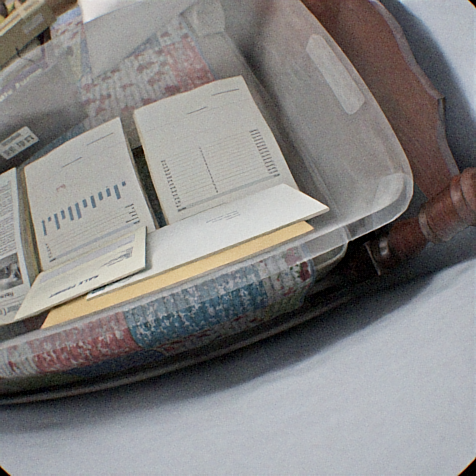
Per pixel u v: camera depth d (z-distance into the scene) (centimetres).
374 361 18.4
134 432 21.1
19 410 48.8
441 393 8.6
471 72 22.4
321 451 9.4
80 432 23.5
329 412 13.4
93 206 44.9
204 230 38.5
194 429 18.7
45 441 19.8
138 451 15.7
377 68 30.8
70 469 12.3
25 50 48.5
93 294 31.2
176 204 45.6
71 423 29.0
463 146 29.9
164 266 32.5
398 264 44.8
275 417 16.1
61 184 45.0
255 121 48.4
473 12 16.2
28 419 34.6
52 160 45.7
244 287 49.6
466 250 35.6
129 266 33.5
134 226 44.7
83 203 44.8
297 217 33.8
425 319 21.0
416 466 5.2
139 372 92.3
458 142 30.6
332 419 12.3
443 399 8.1
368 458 7.2
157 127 47.4
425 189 32.0
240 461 11.1
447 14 20.3
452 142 31.8
